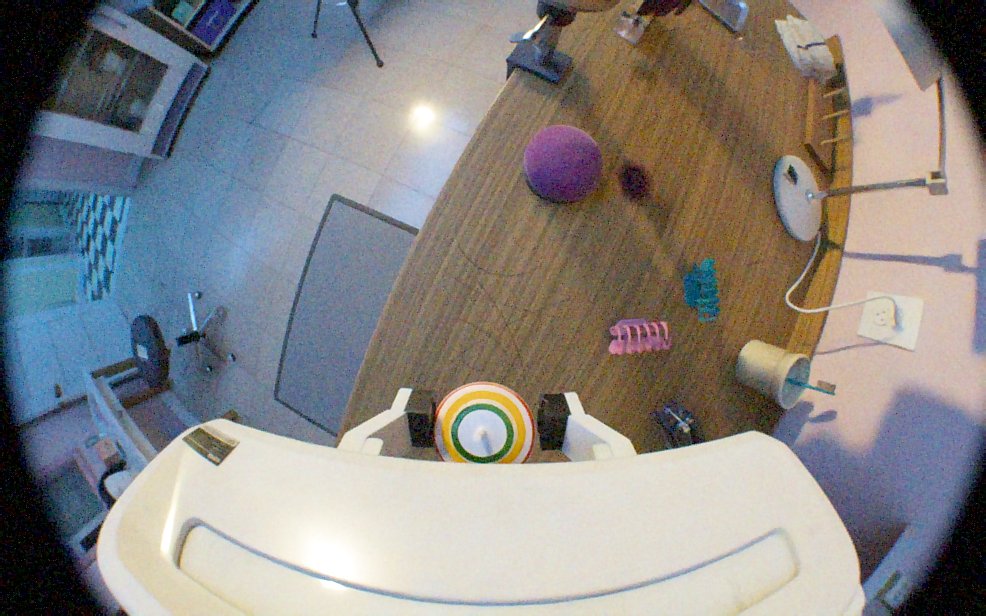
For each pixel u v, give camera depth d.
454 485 0.064
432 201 1.206
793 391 0.323
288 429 1.317
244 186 1.143
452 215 0.366
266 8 0.953
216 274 1.193
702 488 0.059
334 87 1.104
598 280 0.383
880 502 0.115
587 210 0.371
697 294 0.360
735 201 0.375
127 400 0.831
